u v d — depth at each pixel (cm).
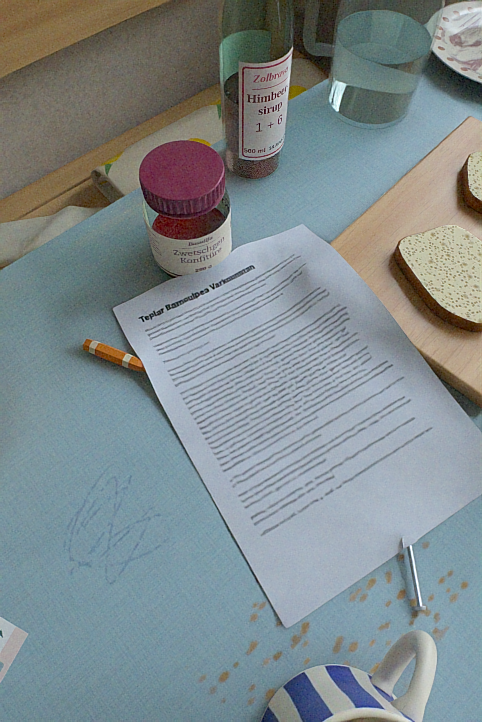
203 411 39.5
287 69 41.5
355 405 39.8
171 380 40.5
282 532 35.3
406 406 39.7
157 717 30.3
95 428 38.9
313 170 51.9
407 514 35.7
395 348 41.1
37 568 34.3
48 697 30.8
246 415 39.4
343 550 34.7
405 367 40.7
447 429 38.7
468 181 47.1
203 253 41.0
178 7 87.5
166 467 37.5
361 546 34.8
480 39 61.8
